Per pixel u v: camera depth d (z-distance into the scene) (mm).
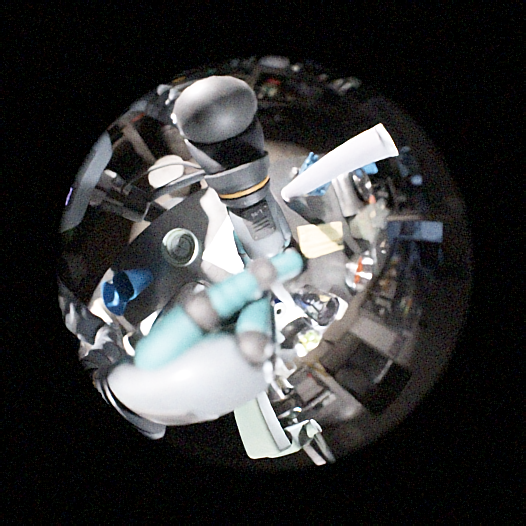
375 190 1221
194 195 240
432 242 1473
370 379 2028
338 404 1038
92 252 464
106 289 149
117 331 104
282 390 189
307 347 417
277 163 298
